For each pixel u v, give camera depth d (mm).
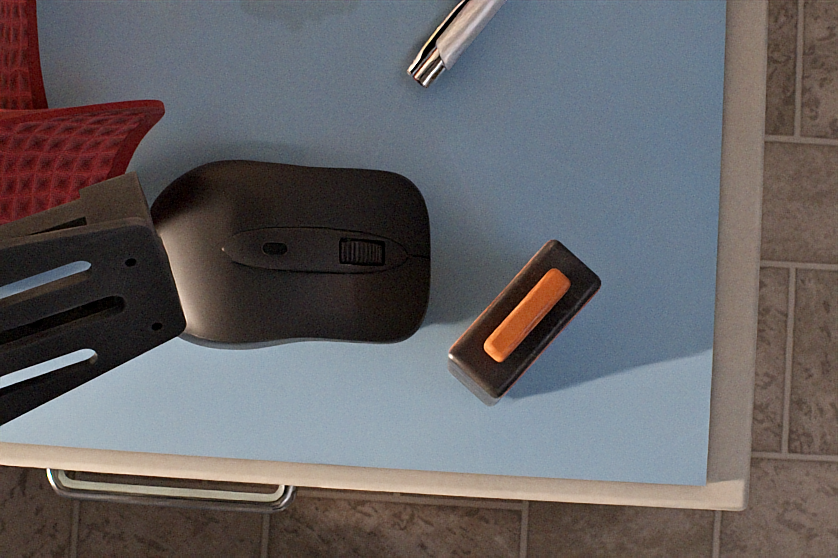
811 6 1535
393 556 1493
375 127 664
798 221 1517
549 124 663
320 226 627
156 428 654
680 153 662
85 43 668
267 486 1500
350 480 654
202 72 666
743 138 664
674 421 652
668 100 664
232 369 656
